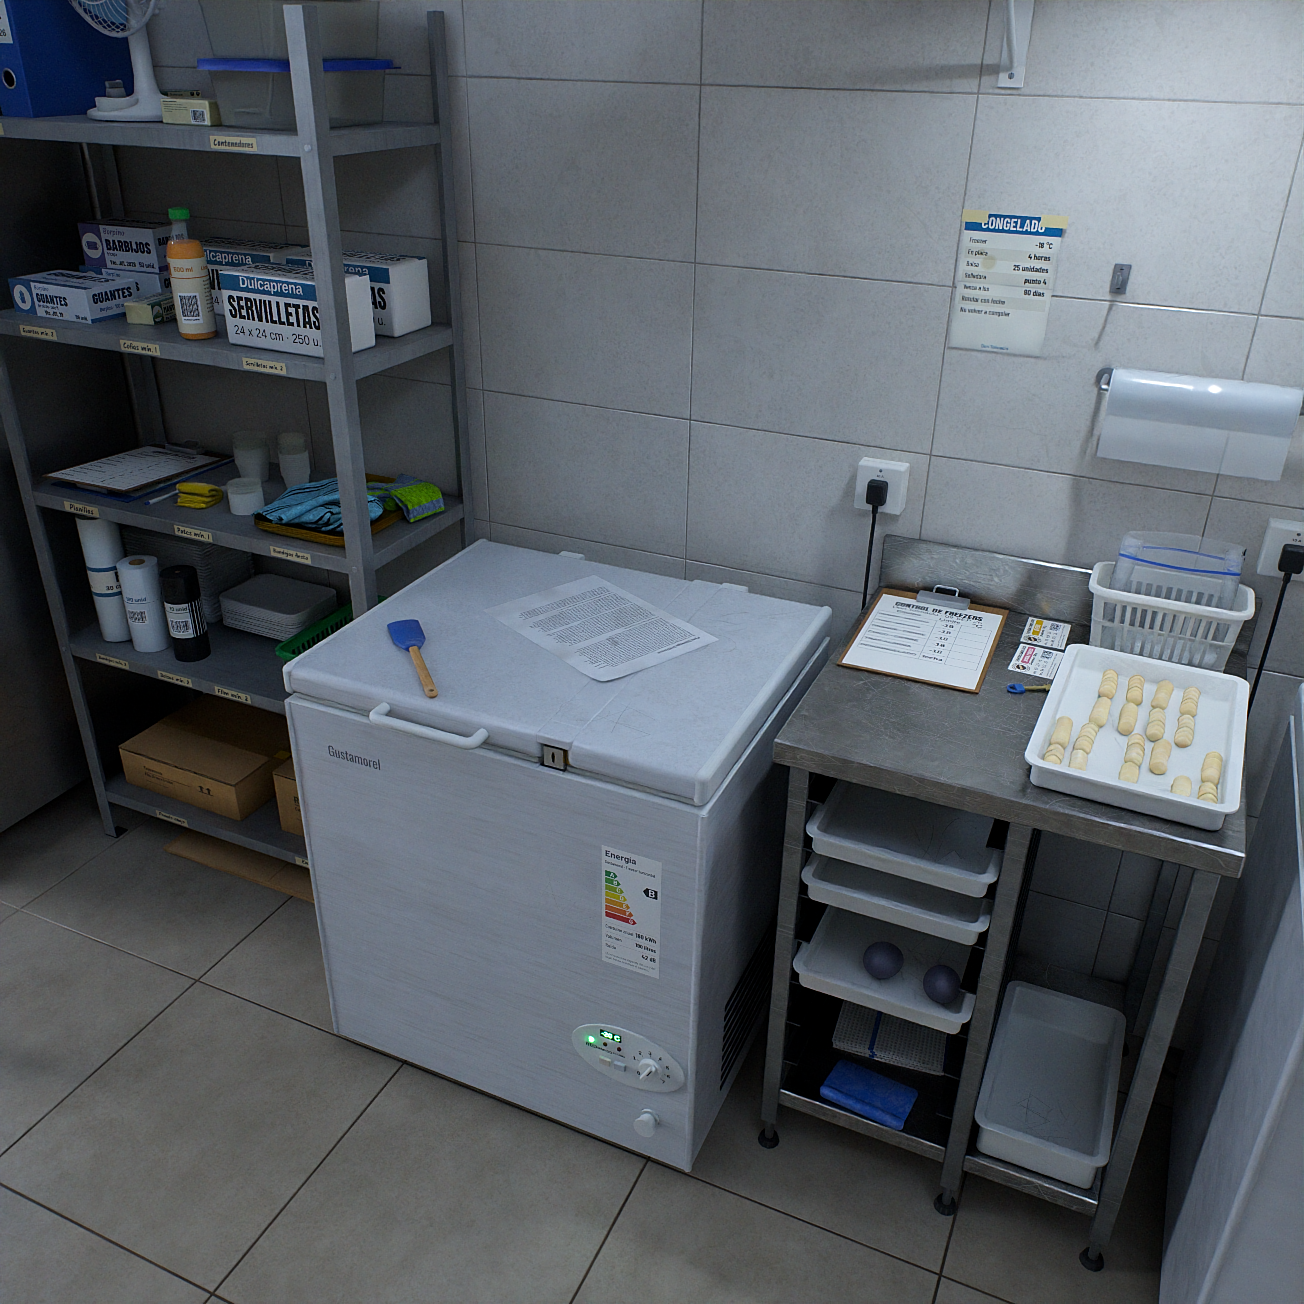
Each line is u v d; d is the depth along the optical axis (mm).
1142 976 2215
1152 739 1671
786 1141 2120
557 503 2393
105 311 2271
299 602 2681
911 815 1866
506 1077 2121
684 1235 1951
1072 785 1551
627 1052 1948
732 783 1765
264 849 2652
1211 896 1543
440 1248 1923
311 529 2259
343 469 2079
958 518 2056
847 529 2152
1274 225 1678
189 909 2652
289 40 1768
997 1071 2069
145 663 2551
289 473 2477
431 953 2060
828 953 1972
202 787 2720
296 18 1748
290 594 2717
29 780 2721
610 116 2011
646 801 1703
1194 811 1490
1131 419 1868
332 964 2197
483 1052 2118
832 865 1894
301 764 1990
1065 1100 2018
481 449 2415
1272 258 1698
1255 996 1595
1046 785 1568
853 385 2033
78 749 2834
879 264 1929
